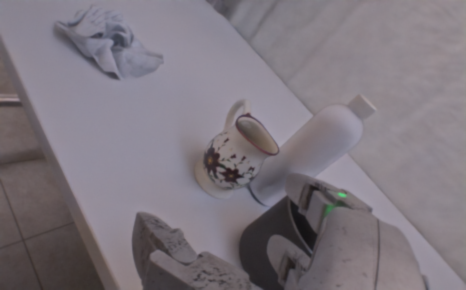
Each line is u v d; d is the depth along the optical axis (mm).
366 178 804
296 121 747
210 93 519
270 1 966
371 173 835
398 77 764
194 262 100
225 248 285
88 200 227
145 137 322
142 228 122
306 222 315
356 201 149
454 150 710
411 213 783
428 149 737
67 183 229
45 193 937
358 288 74
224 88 580
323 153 314
